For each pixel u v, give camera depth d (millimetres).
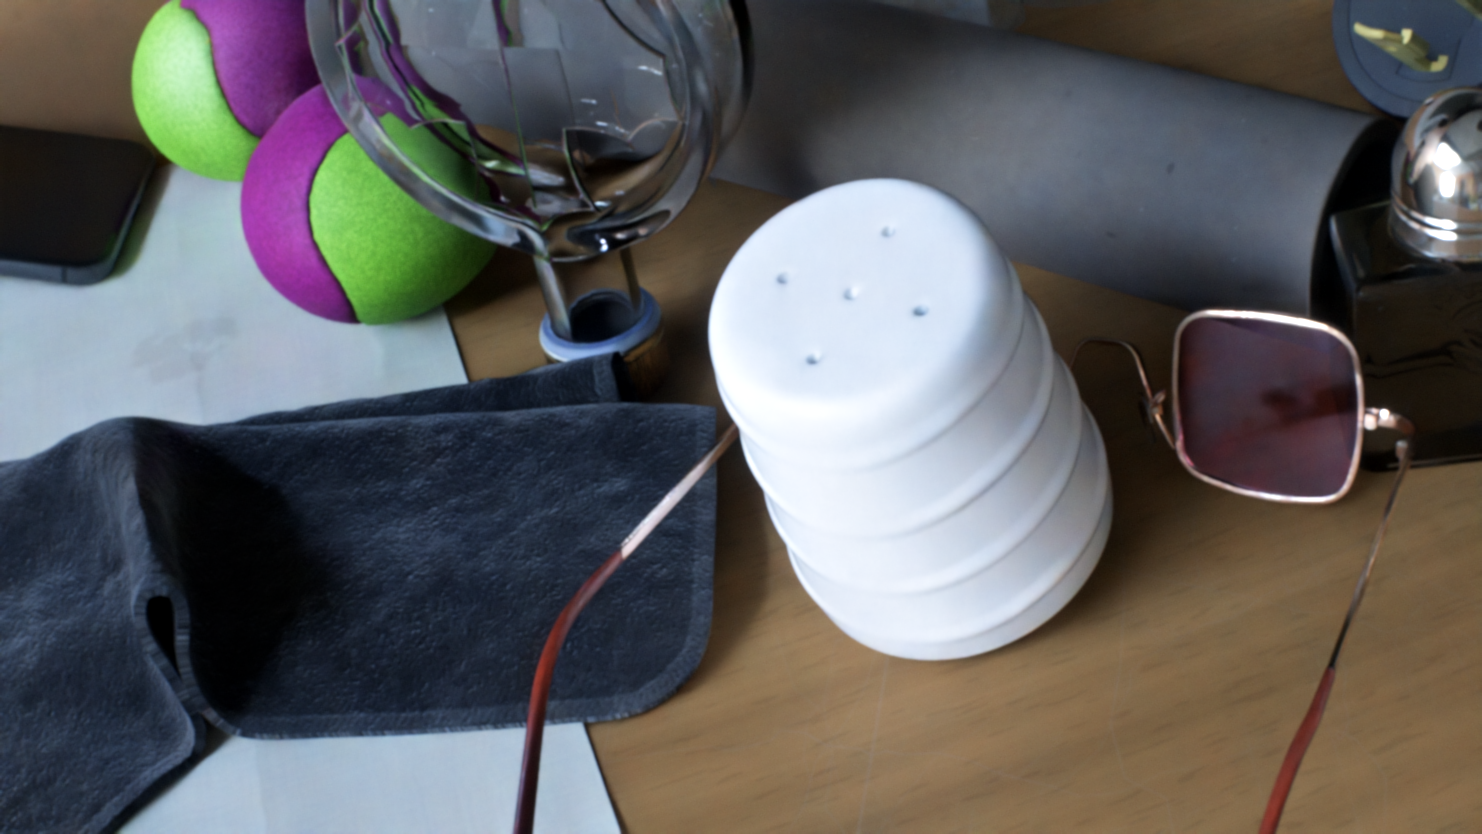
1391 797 366
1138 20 584
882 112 490
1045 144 466
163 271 573
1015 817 379
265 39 556
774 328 373
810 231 383
